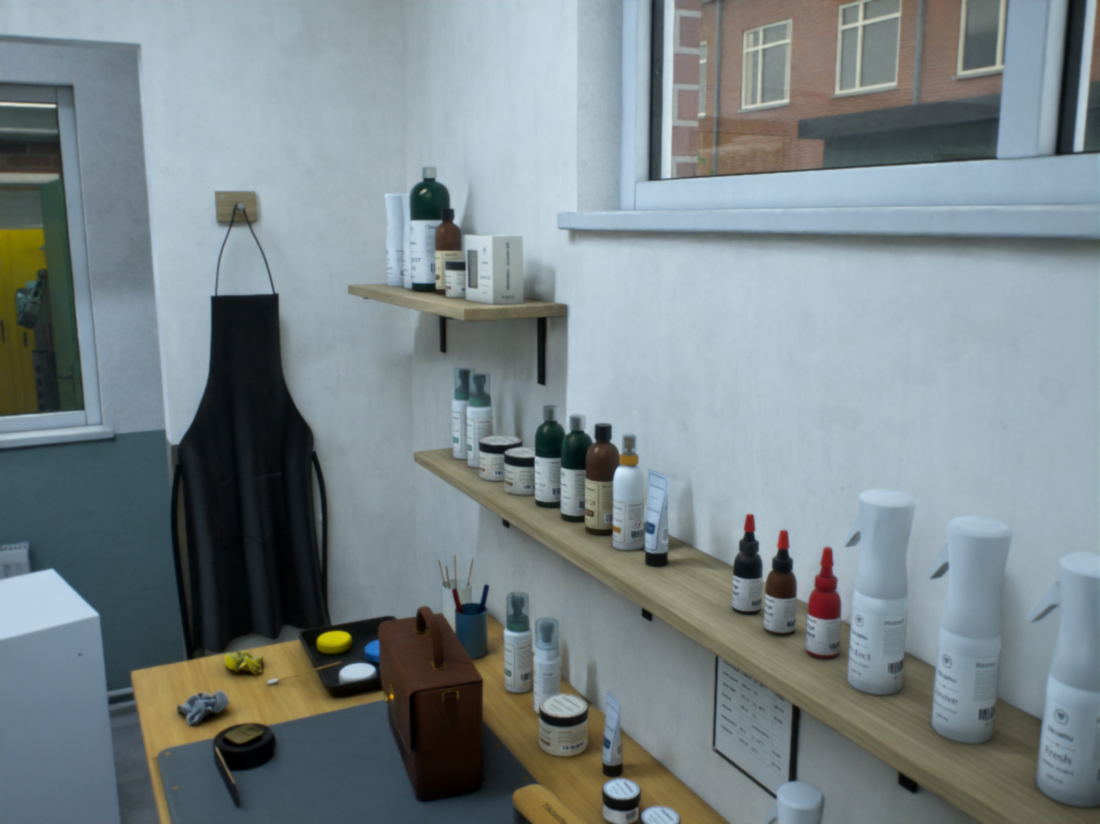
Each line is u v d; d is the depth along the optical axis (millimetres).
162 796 1500
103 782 2303
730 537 1380
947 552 920
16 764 2169
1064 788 807
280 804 1456
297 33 2277
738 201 1432
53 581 2451
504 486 1789
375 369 2502
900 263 1061
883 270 1084
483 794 1482
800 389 1223
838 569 1191
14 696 2146
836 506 1184
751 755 1371
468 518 2280
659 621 1569
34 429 3282
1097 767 796
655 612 1254
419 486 2575
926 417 1048
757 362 1293
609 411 1652
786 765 1303
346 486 2520
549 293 1811
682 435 1465
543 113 1768
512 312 1702
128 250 3242
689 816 1449
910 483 1077
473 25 2007
